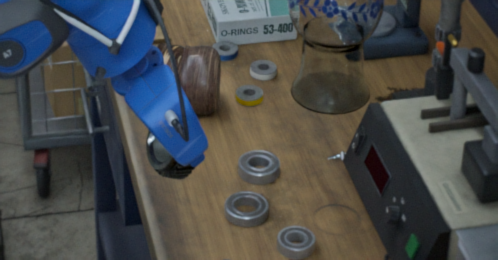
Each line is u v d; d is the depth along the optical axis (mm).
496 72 2111
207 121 1972
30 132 3240
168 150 1309
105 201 2957
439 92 1830
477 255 1327
